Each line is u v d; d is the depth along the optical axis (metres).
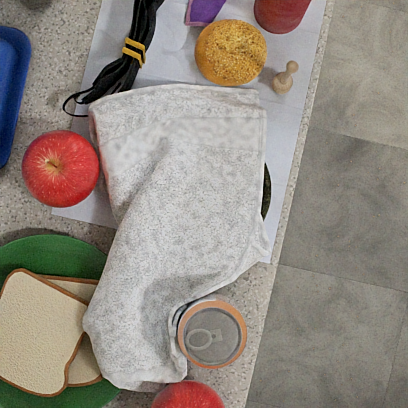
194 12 0.875
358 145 1.789
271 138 0.877
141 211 0.822
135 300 0.811
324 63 1.795
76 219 0.875
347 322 1.776
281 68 0.880
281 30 0.861
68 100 0.862
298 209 1.785
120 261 0.820
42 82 0.882
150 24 0.882
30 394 0.860
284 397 1.771
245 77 0.856
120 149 0.832
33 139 0.880
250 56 0.847
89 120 0.853
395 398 1.770
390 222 1.783
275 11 0.795
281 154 0.877
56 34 0.883
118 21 0.882
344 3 1.800
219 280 0.842
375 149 1.789
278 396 1.772
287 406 1.771
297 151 0.878
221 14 0.882
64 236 0.856
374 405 1.770
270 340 1.776
